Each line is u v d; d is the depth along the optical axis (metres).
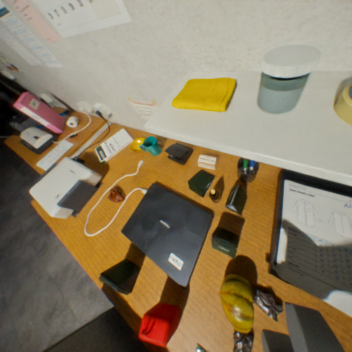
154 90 0.559
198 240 0.471
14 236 1.499
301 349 0.193
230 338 0.348
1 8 0.573
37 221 1.549
